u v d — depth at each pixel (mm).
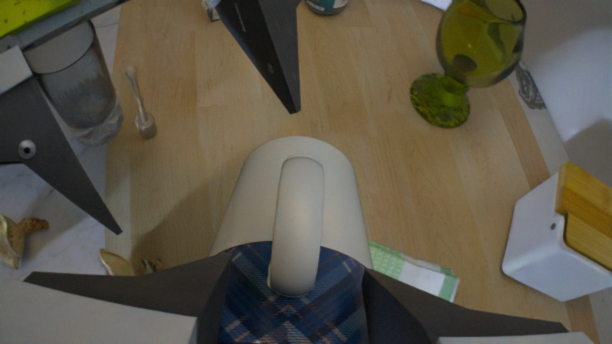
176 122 445
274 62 169
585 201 372
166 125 441
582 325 425
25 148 107
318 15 556
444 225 450
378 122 493
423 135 498
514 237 433
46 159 114
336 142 470
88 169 404
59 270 354
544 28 547
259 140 454
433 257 431
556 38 526
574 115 516
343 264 140
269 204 156
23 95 106
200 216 405
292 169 112
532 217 412
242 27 171
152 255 379
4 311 54
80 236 373
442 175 478
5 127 103
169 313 66
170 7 518
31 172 389
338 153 193
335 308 121
